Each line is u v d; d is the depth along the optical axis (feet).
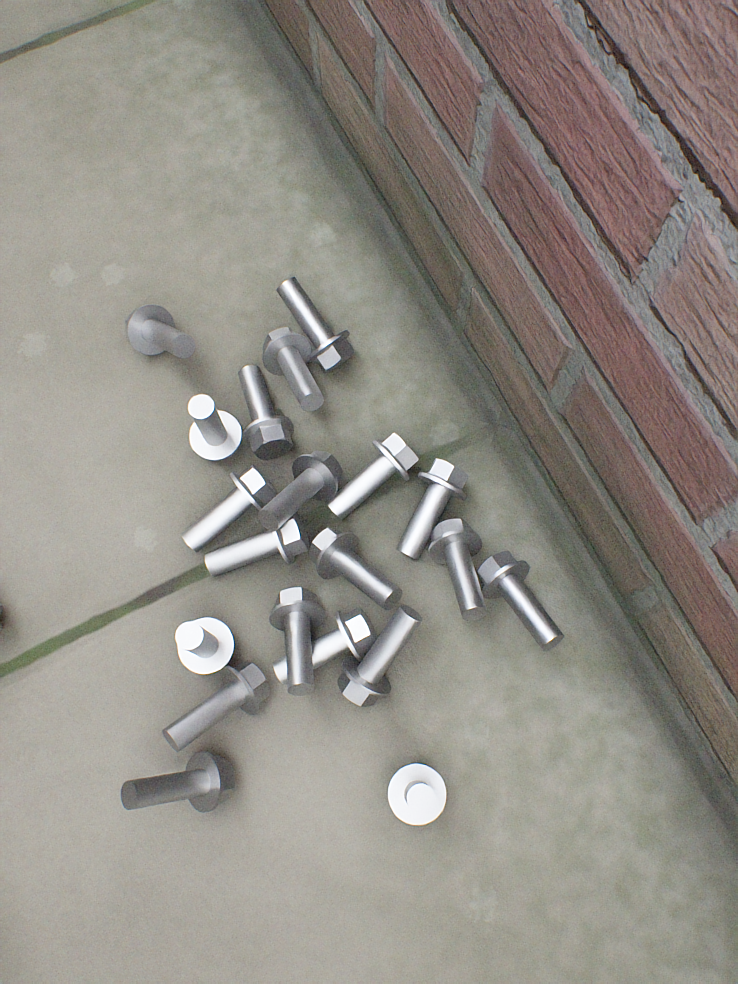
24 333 2.031
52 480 1.935
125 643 1.839
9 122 2.187
